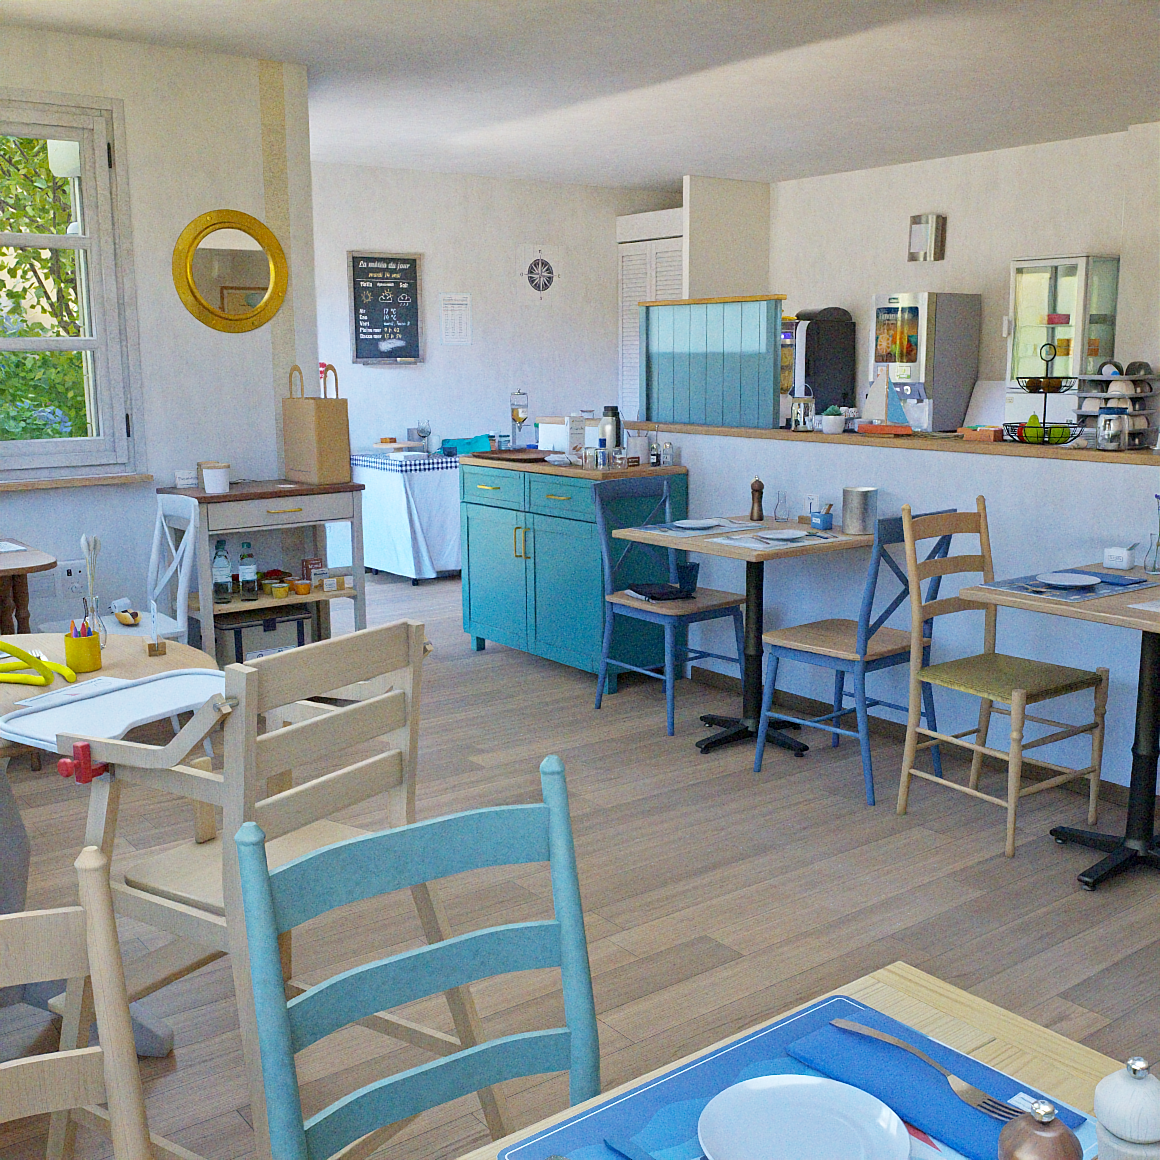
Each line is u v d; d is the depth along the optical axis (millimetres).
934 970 2807
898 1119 977
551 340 8548
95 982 1124
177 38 4471
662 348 5439
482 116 6018
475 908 3141
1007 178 7082
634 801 3883
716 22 4321
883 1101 1017
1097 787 3634
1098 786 3635
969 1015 1169
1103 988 2719
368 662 1933
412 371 7945
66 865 3419
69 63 4397
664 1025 2588
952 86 5390
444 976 1320
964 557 3786
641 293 8632
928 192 7509
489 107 5798
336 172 7456
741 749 4382
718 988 2737
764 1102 1013
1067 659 3908
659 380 5479
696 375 5290
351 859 1262
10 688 2366
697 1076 1067
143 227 4628
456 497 7540
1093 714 3859
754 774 4122
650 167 7731
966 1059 1077
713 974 2799
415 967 1297
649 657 5185
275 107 4862
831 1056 1083
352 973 1256
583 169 7796
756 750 4137
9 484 4408
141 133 4576
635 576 5079
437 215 7898
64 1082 1116
